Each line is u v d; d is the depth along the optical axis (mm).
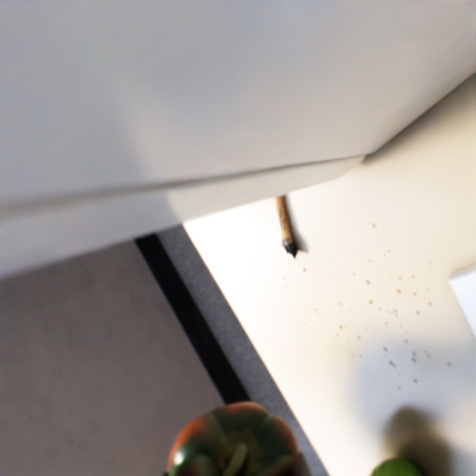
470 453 247
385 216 261
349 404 277
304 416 291
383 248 262
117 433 1043
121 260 1373
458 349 247
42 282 1129
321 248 279
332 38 70
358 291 270
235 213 306
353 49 80
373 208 264
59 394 997
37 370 993
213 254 316
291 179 159
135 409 1113
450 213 245
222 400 1343
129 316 1269
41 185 52
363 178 265
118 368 1145
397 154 256
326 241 278
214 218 314
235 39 52
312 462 1334
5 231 58
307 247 284
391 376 264
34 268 1135
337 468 283
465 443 248
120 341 1197
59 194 58
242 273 306
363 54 86
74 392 1025
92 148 52
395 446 265
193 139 69
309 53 69
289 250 278
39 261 75
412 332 257
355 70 92
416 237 254
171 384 1238
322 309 281
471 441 246
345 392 278
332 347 280
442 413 252
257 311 303
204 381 1334
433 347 253
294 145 114
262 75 65
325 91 91
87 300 1196
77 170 55
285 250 281
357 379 274
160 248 1535
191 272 1496
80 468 940
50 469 896
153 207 88
